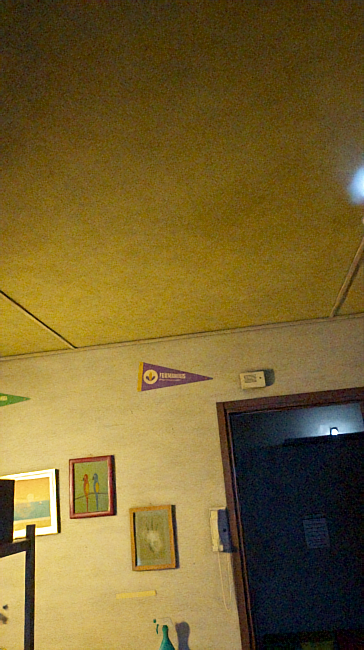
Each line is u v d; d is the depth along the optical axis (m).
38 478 2.929
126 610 2.662
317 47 1.119
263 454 4.934
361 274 2.409
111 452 2.934
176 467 2.856
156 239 1.902
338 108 1.310
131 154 1.416
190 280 2.302
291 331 3.010
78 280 2.196
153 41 1.068
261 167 1.526
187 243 1.954
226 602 2.608
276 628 4.458
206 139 1.382
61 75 1.132
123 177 1.514
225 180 1.574
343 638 4.109
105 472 2.893
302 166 1.539
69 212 1.673
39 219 1.698
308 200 1.729
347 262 2.259
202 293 2.467
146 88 1.190
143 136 1.349
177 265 2.137
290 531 4.686
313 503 4.733
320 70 1.183
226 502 2.751
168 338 3.094
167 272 2.196
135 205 1.666
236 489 2.774
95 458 2.913
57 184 1.520
